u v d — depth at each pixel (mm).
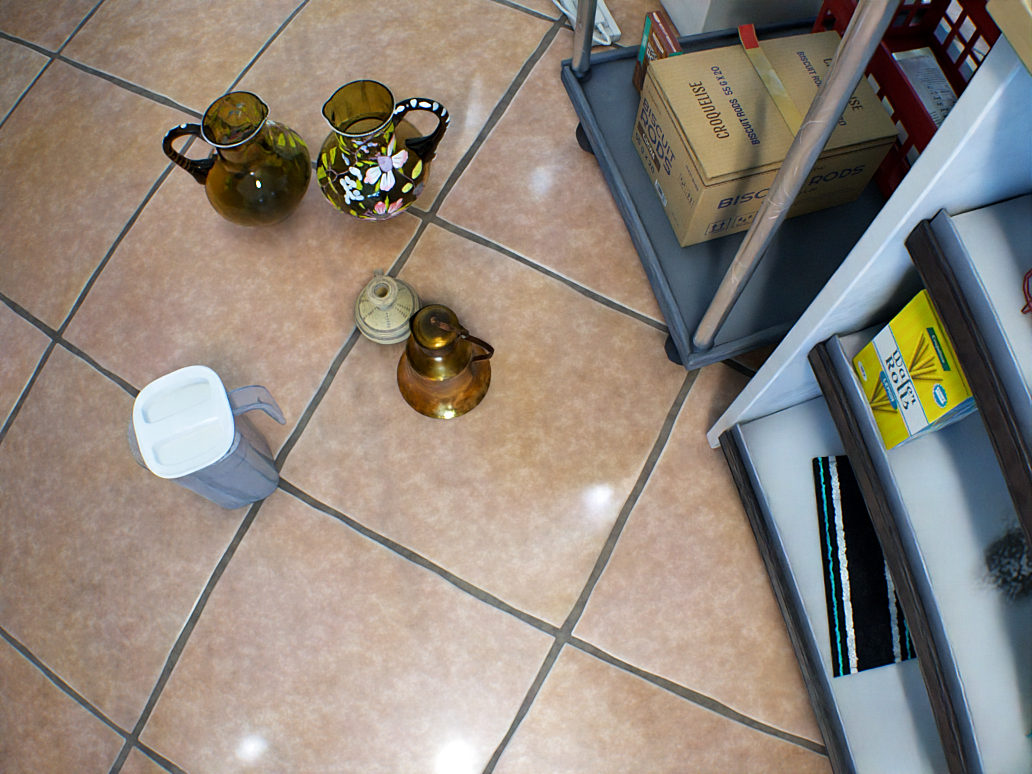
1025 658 689
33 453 1151
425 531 1134
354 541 1126
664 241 1101
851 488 1024
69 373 1197
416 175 1176
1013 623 702
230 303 1240
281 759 1019
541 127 1352
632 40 1422
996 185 546
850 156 990
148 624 1074
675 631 1092
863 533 1004
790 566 973
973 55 1141
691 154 960
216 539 1120
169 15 1445
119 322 1227
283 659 1068
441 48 1407
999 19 353
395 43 1410
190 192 1306
